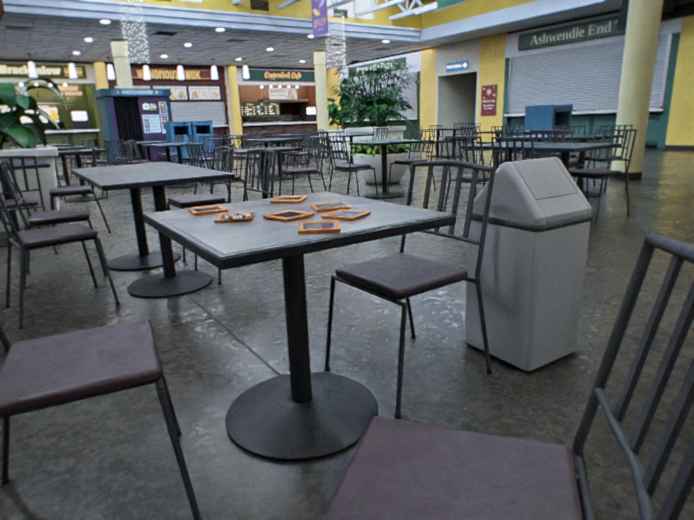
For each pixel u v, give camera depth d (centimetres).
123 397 197.0
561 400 184.0
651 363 208.5
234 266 114.7
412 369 210.7
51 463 159.4
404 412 180.1
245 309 286.1
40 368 123.7
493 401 185.0
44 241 273.0
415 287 175.2
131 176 311.3
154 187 316.0
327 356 210.7
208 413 183.9
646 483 62.5
